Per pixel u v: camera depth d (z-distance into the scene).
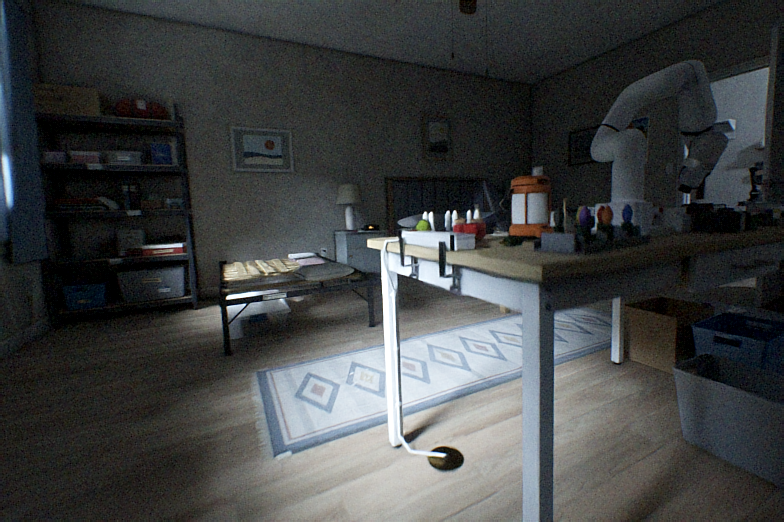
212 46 3.553
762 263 0.874
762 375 1.175
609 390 1.574
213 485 1.100
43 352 2.301
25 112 2.413
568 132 5.016
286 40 3.852
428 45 4.091
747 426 1.054
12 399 1.693
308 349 2.184
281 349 2.201
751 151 4.574
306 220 4.102
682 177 1.106
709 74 3.531
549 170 5.355
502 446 1.230
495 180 5.351
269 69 3.808
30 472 1.188
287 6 3.227
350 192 3.988
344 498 1.031
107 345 2.388
